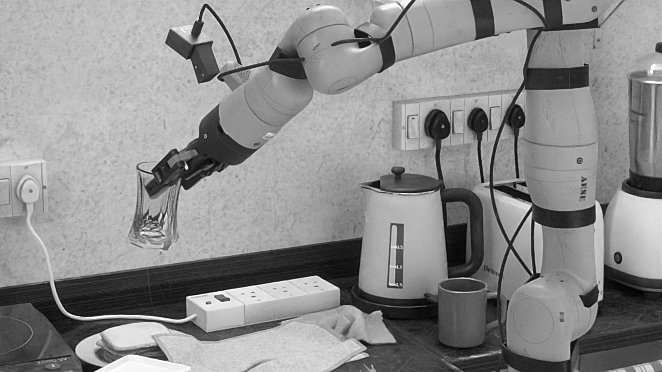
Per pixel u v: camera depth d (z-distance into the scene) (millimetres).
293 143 2837
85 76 2639
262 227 2846
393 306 2695
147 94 2694
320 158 2868
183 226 2778
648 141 2792
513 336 2050
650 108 2773
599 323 2680
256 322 2682
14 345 2398
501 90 3005
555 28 1945
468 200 2725
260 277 2853
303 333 2609
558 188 1984
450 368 2476
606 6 1925
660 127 2775
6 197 2584
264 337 2610
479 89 2985
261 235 2849
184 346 2482
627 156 3173
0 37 2562
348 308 2695
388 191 2687
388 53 1867
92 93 2651
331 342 2566
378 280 2711
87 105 2652
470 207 2731
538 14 1891
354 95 2870
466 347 2560
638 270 2798
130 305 2753
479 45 2964
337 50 1846
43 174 2606
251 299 2687
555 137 1967
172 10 2681
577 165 1976
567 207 2002
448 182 3000
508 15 1895
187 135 2743
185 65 2713
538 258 2677
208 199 2787
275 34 2775
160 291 2772
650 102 2770
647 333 2668
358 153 2900
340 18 1871
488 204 2776
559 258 2066
